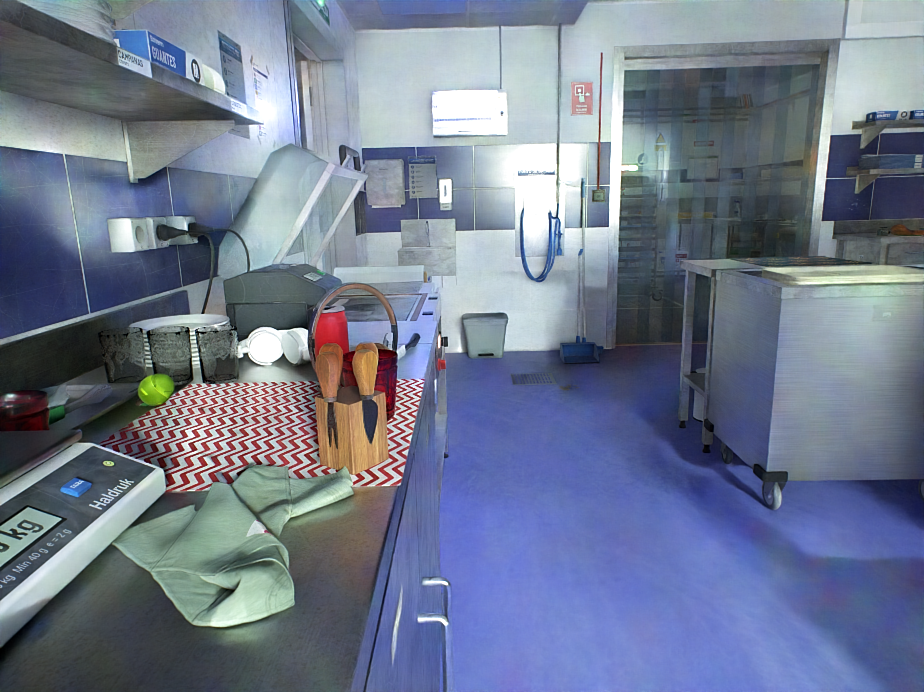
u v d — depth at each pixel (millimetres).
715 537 2341
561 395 4084
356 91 4833
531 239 5158
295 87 3031
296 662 454
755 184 8987
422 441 1103
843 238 5002
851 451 2387
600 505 2601
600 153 5018
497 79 4897
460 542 2342
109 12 1469
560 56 4812
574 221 5132
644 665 1710
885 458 2393
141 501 659
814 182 5075
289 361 1337
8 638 473
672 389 4159
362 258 4912
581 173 5050
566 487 2771
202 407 1036
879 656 1733
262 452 839
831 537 2328
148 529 643
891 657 1729
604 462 3026
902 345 2300
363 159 5023
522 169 5039
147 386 1029
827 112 4952
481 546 2312
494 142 4997
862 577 2085
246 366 1303
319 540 617
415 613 903
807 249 5194
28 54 868
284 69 2897
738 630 1841
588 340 5346
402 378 1185
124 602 529
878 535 2338
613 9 4794
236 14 2302
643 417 3638
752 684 1639
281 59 2854
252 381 1189
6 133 1138
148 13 1660
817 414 2355
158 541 619
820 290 2251
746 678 1660
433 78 4895
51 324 1241
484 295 5260
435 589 1379
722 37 4839
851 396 2341
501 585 2075
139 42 1143
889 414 2356
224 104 1354
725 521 2454
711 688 1628
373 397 759
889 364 2315
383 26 4734
